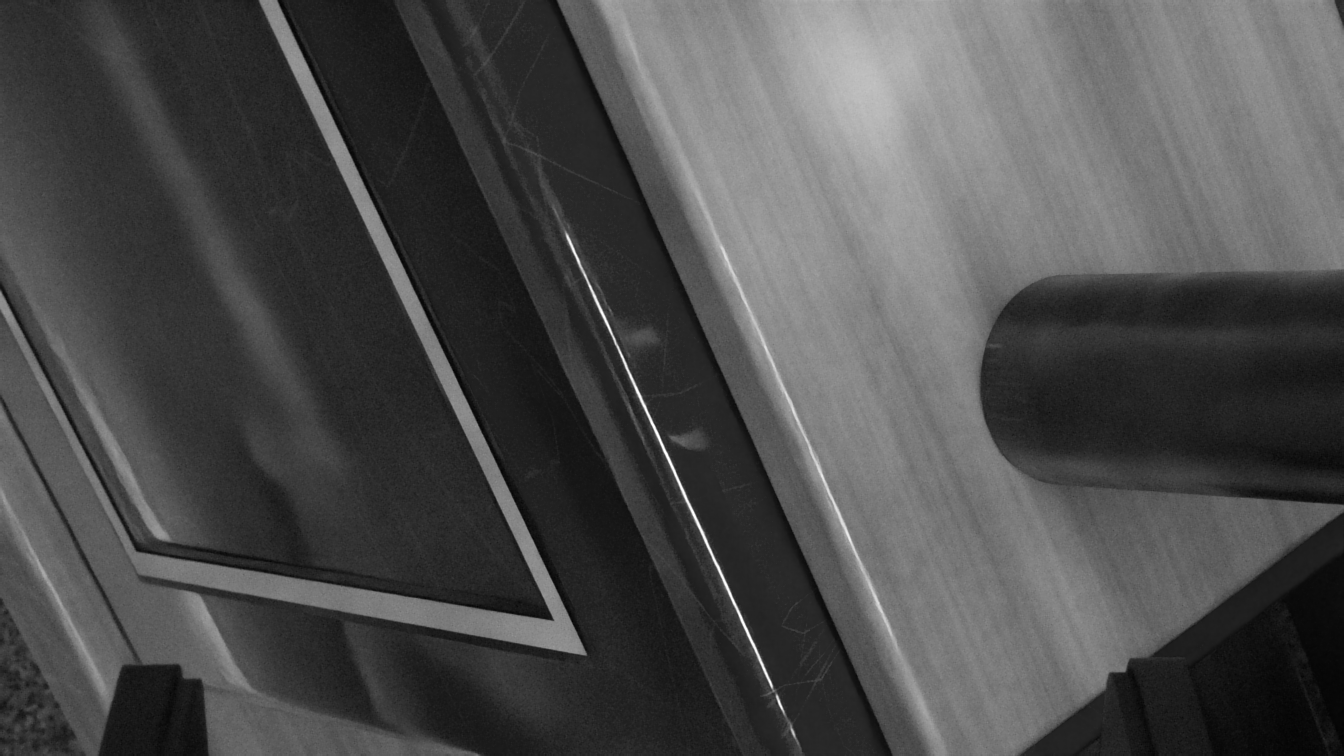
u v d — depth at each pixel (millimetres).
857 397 440
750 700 451
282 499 569
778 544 450
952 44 447
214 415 574
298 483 558
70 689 706
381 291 487
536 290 436
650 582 466
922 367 446
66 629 687
